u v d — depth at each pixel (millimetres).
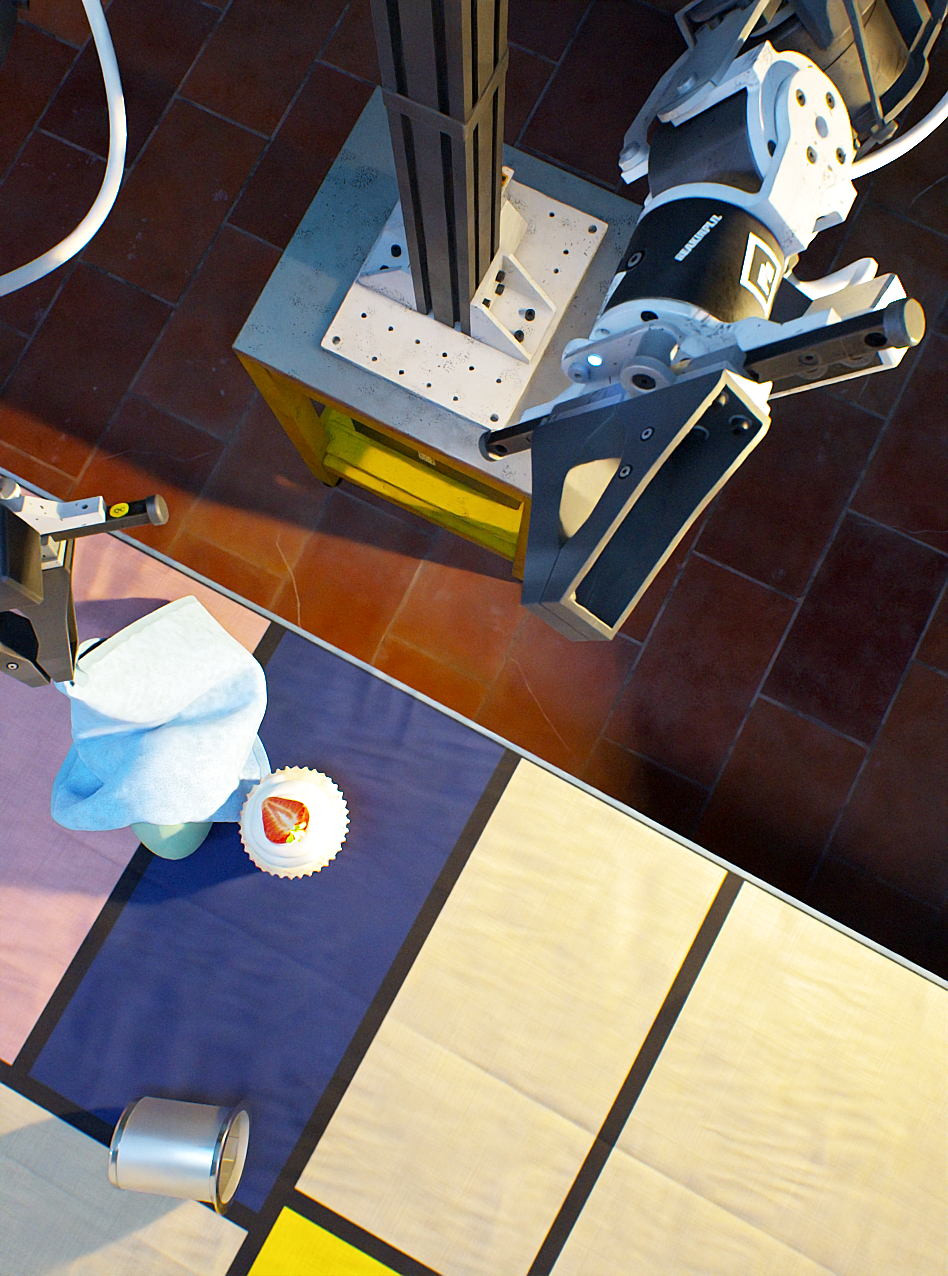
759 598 1362
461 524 1243
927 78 1463
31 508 390
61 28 1498
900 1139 587
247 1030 602
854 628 1354
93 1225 589
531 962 605
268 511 1391
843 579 1363
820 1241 581
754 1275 579
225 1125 554
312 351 924
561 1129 592
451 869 613
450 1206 587
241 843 618
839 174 331
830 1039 596
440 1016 601
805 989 600
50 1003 607
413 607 1368
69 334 1432
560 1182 588
